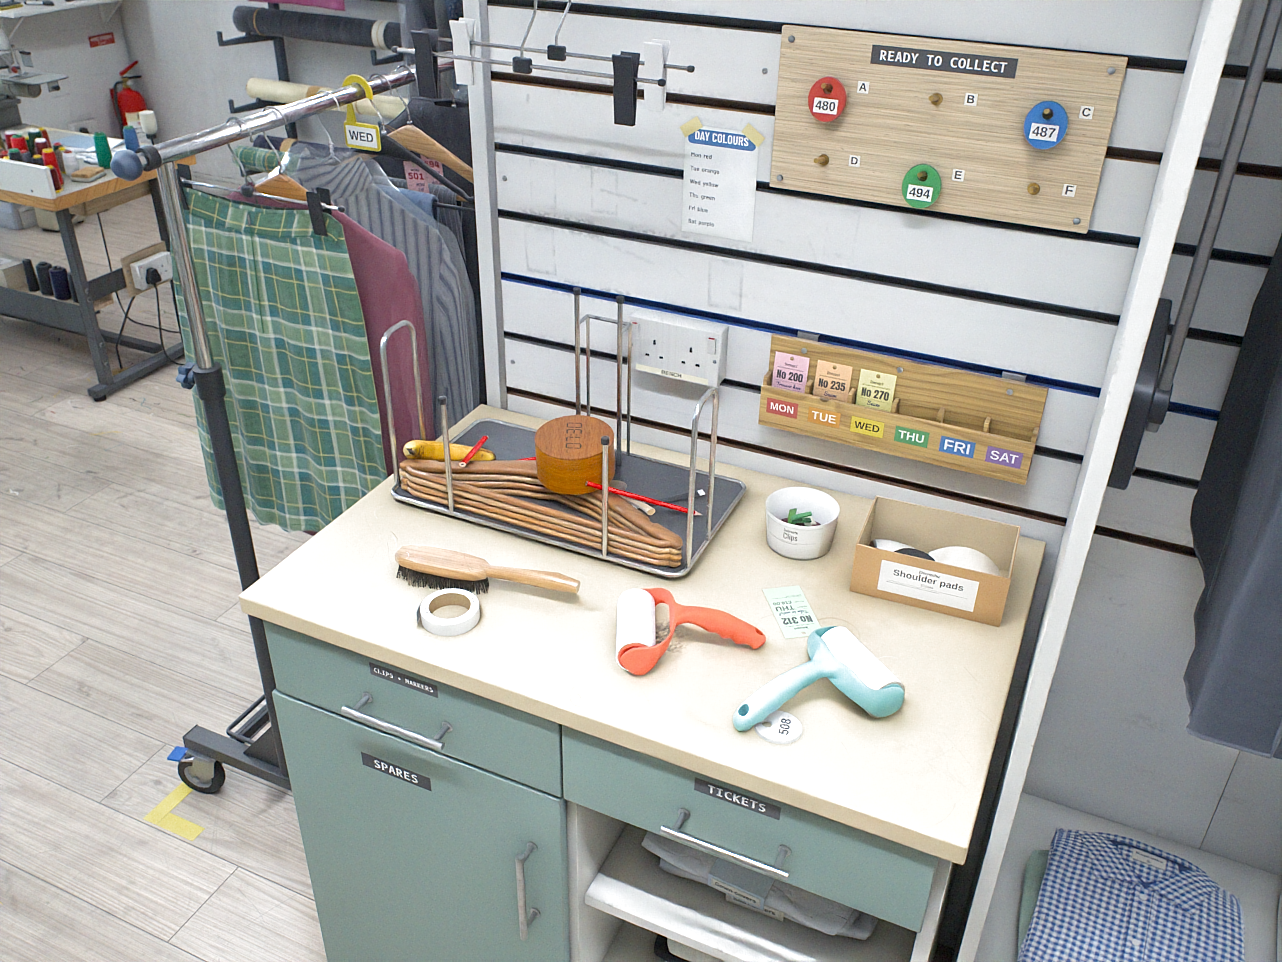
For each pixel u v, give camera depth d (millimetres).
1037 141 1282
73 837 2192
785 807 1189
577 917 1484
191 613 2793
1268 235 1257
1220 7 756
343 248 1655
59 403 3729
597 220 1613
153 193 3770
